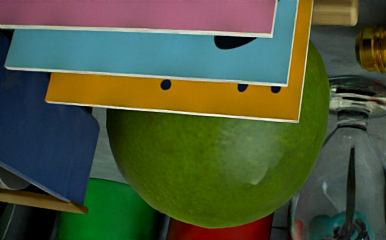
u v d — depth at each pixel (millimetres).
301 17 163
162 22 120
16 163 271
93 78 171
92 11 125
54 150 303
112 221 514
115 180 521
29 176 282
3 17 130
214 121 175
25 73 273
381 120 294
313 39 231
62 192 313
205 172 180
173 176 183
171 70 141
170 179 185
